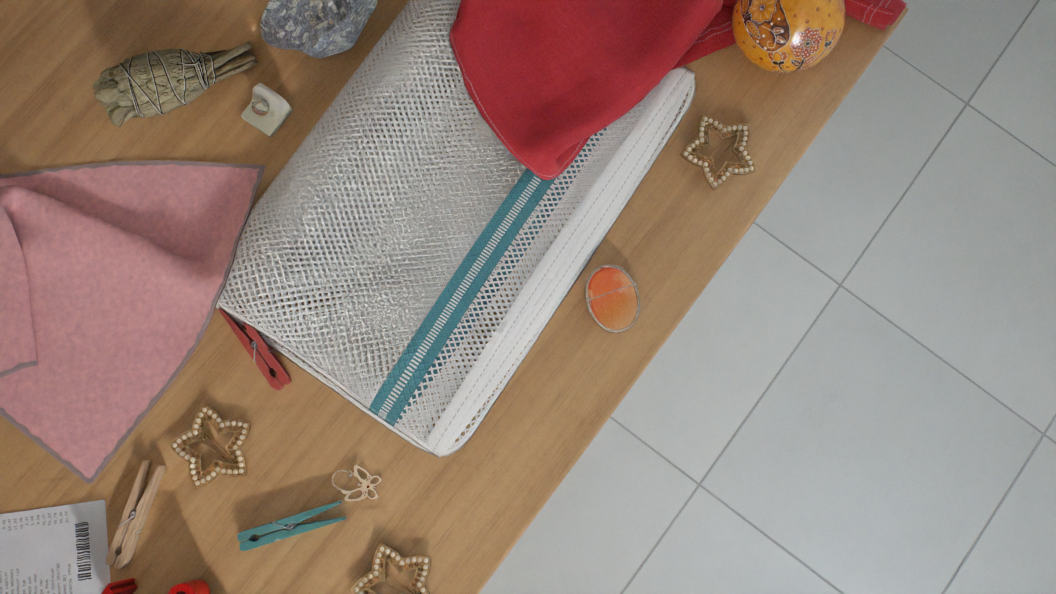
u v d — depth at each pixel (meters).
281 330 0.576
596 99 0.602
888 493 1.464
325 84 0.627
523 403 0.588
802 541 1.447
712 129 0.619
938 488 1.466
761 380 1.495
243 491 0.574
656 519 1.450
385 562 0.562
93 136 0.617
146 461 0.569
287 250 0.595
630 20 0.619
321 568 0.566
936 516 1.458
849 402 1.491
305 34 0.597
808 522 1.453
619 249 0.608
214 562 0.566
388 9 0.639
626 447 1.471
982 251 1.543
